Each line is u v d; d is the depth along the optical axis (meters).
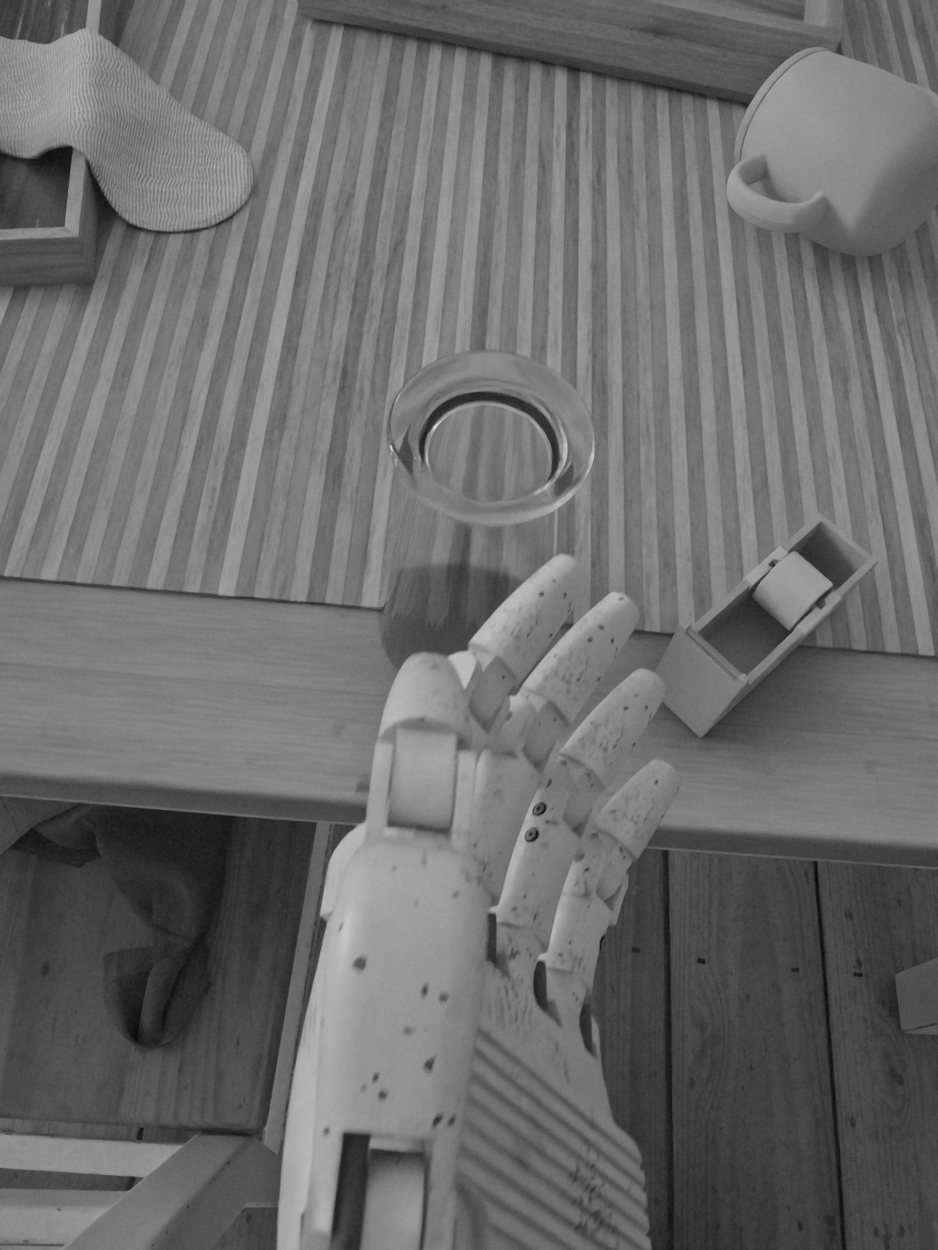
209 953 0.644
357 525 0.446
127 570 0.429
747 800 0.404
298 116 0.565
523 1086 0.169
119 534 0.436
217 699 0.408
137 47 0.583
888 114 0.471
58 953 0.637
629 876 1.143
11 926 0.643
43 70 0.542
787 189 0.506
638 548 0.450
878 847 0.402
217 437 0.463
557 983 0.220
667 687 0.407
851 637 0.437
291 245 0.519
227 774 0.394
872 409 0.496
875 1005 1.096
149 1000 0.609
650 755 0.409
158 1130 0.997
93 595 0.425
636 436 0.478
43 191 0.513
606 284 0.521
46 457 0.452
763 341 0.511
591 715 0.244
